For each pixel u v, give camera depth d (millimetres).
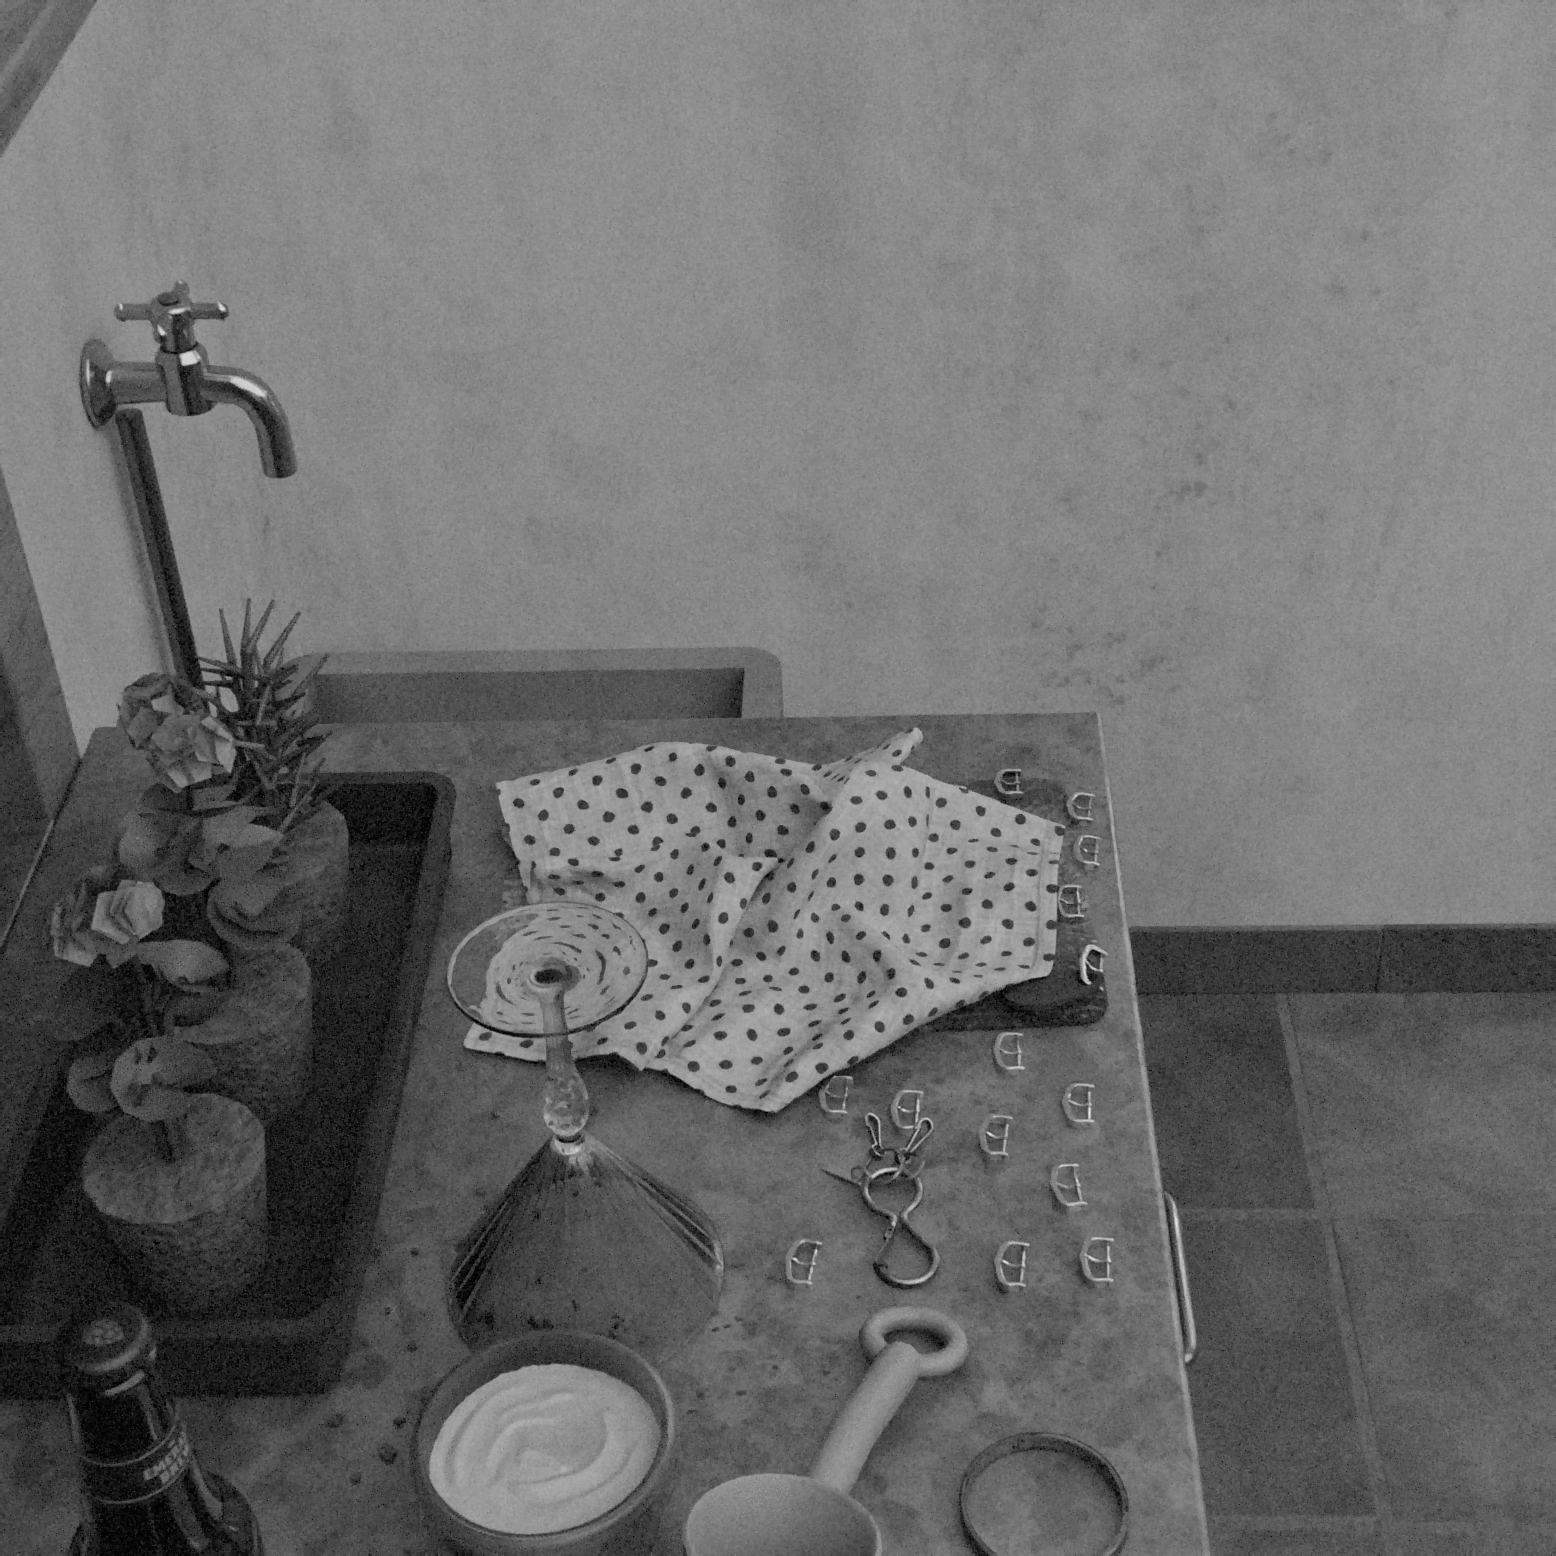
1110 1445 973
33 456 1539
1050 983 1163
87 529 1636
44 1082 1088
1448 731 2230
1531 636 2167
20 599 1268
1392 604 2151
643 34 1865
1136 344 2007
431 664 2067
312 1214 1077
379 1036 1161
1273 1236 2179
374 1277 1053
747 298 1991
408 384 2046
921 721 1344
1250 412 2042
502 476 2095
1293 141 1903
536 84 1890
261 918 1070
